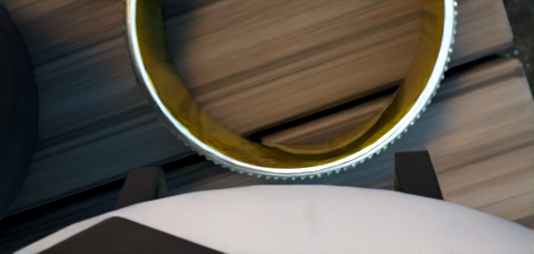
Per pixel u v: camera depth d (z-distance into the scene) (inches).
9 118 5.87
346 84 7.05
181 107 6.43
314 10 6.98
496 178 7.06
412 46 6.95
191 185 7.34
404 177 3.35
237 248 2.01
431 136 7.05
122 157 7.36
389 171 7.14
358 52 7.00
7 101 5.85
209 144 6.10
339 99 7.09
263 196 2.31
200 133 6.23
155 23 6.63
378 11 6.93
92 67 7.25
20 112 6.33
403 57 6.97
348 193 2.34
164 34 7.02
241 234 2.08
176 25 7.12
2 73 5.89
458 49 6.91
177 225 2.19
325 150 6.51
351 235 2.06
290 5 6.99
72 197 8.04
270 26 7.04
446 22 5.68
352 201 2.26
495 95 6.94
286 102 7.13
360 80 7.04
